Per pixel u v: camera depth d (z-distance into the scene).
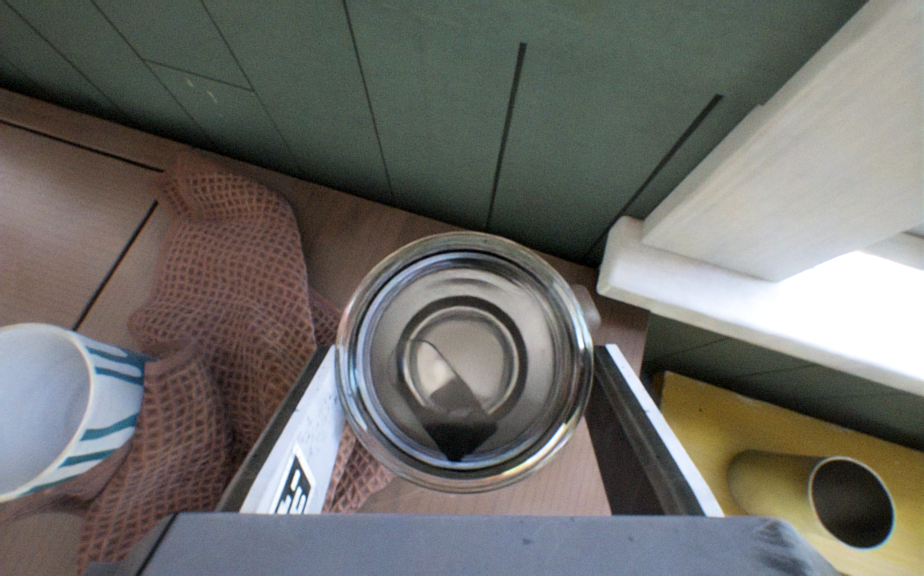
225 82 0.275
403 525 0.056
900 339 0.244
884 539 0.355
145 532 0.227
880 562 0.447
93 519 0.216
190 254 0.282
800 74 0.145
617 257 0.257
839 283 0.254
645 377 0.655
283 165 0.363
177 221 0.294
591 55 0.166
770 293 0.251
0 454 0.198
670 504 0.071
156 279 0.288
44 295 0.296
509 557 0.052
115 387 0.193
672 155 0.210
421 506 0.258
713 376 0.536
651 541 0.054
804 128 0.153
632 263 0.255
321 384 0.101
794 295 0.251
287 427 0.088
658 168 0.222
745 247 0.231
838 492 0.412
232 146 0.361
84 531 0.215
